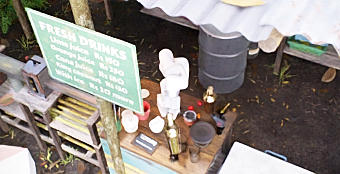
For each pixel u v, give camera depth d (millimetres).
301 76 4229
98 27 4848
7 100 3566
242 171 2756
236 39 3603
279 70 4295
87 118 3244
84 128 3182
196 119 2799
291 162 3580
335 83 4151
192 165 2567
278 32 1133
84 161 3662
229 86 4056
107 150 2854
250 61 4395
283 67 4321
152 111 2857
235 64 3845
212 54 3753
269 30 1051
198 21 1105
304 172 2734
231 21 1104
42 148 3720
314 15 1094
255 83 4189
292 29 1069
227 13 1116
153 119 2812
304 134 3764
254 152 2849
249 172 2749
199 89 4164
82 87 2287
